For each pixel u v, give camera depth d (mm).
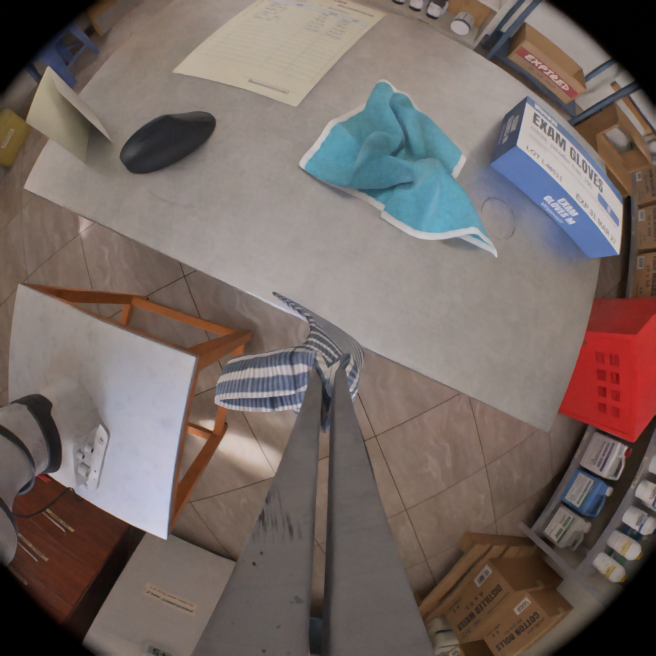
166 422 439
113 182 305
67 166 293
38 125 174
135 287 1033
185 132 286
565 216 328
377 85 308
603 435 1024
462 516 1200
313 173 320
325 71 317
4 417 230
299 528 56
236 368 125
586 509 894
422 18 941
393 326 343
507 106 343
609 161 964
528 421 367
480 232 317
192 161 314
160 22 284
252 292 328
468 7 841
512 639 646
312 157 318
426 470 1165
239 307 1072
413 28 324
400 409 1139
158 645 438
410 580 1204
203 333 1066
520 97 345
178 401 439
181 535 1094
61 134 225
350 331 339
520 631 653
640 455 929
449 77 333
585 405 893
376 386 1127
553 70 774
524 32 706
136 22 905
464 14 861
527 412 366
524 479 1223
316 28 310
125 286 1029
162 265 1039
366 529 57
